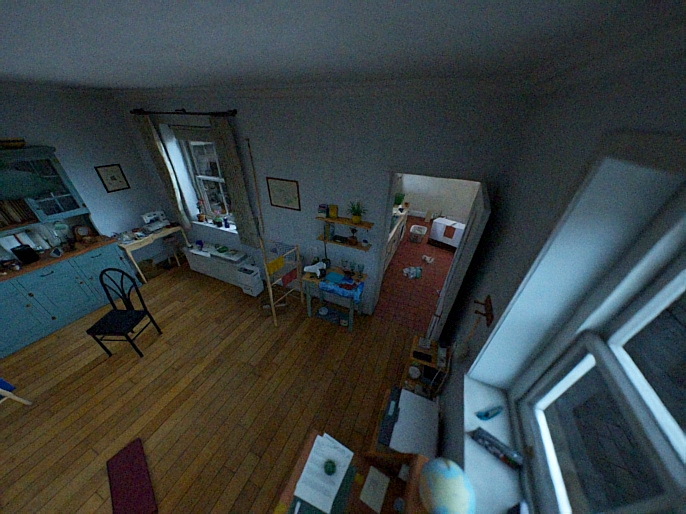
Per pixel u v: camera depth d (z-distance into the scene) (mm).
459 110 1809
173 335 2998
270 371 2602
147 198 4023
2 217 2549
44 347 2810
